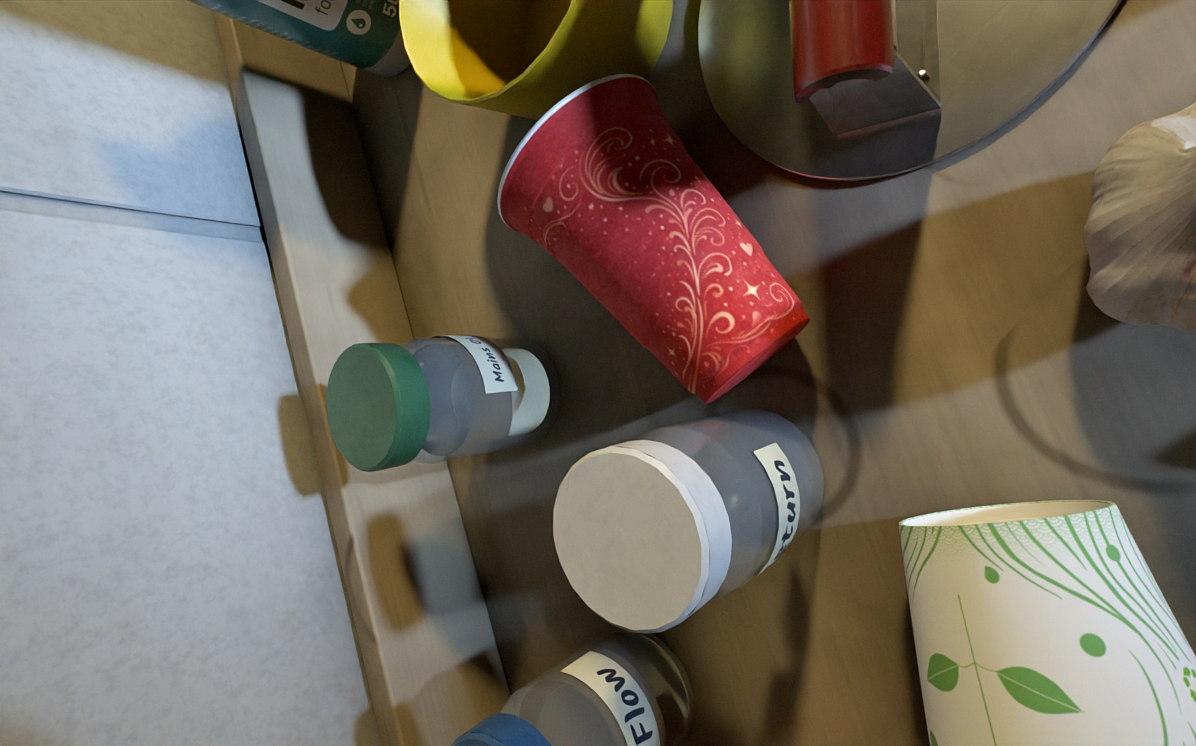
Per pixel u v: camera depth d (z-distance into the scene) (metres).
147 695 0.244
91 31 0.321
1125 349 0.180
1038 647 0.147
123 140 0.312
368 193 0.392
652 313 0.211
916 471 0.214
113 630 0.243
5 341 0.250
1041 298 0.191
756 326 0.199
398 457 0.244
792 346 0.239
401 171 0.382
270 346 0.331
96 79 0.313
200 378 0.299
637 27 0.243
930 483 0.212
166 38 0.350
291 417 0.326
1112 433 0.182
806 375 0.236
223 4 0.297
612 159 0.209
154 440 0.275
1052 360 0.190
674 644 0.276
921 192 0.210
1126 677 0.141
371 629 0.298
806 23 0.162
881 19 0.156
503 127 0.327
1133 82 0.177
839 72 0.156
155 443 0.275
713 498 0.167
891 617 0.221
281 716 0.275
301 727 0.279
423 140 0.368
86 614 0.239
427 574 0.328
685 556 0.160
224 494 0.289
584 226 0.215
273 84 0.367
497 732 0.213
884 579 0.222
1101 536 0.151
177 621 0.259
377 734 0.303
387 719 0.293
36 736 0.220
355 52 0.347
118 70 0.323
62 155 0.289
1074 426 0.188
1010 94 0.192
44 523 0.239
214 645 0.266
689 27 0.260
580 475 0.180
